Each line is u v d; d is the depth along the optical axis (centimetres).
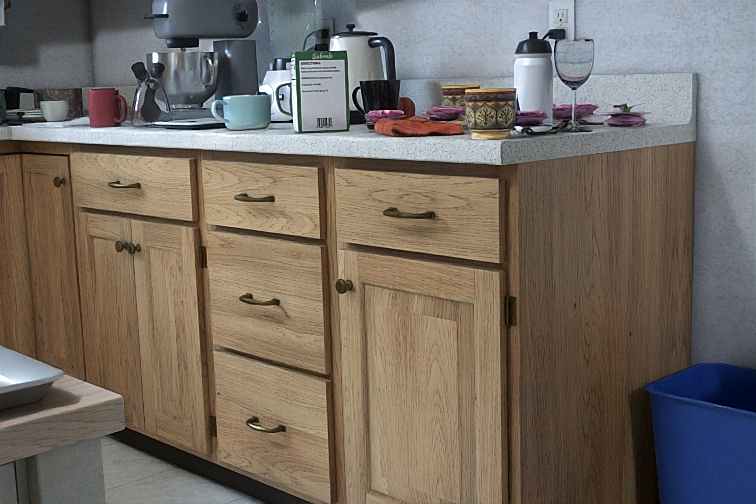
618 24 230.8
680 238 220.9
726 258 220.1
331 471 226.6
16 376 101.2
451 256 192.2
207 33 289.8
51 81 380.6
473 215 187.0
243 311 240.5
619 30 230.9
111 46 380.7
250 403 243.4
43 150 302.8
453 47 265.5
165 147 249.8
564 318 194.8
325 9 297.2
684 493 202.7
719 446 195.0
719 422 194.0
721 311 222.6
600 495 209.3
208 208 244.8
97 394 97.3
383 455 213.1
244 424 246.3
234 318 243.4
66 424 92.7
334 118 223.8
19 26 370.3
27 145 309.5
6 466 93.2
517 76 202.1
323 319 220.7
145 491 271.0
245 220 235.2
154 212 261.6
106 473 284.2
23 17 371.0
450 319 194.7
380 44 255.3
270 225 229.0
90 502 97.2
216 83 291.6
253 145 225.0
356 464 219.3
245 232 239.2
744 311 218.9
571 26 238.9
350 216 210.2
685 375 215.6
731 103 214.7
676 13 220.6
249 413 244.3
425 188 194.5
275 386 235.7
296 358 228.9
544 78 200.5
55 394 97.7
